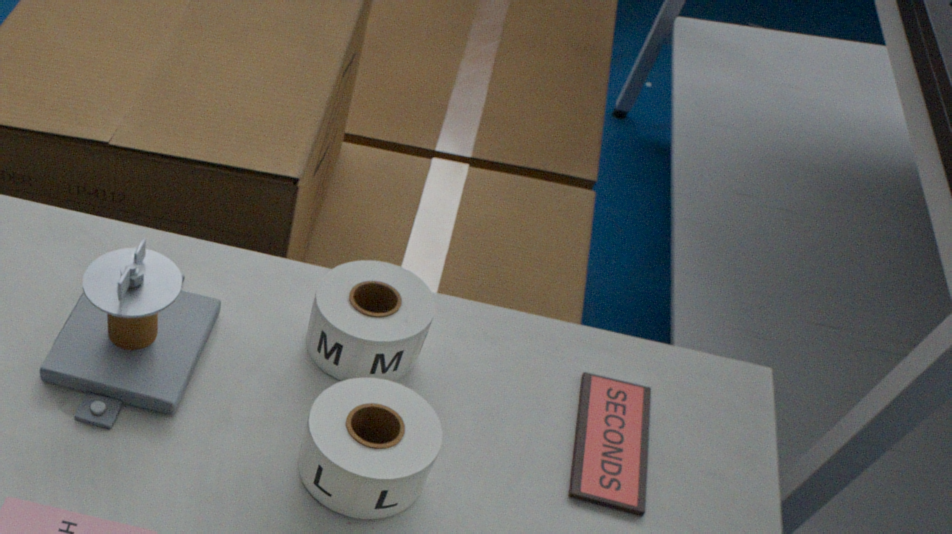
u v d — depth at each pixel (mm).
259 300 583
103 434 520
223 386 540
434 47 1346
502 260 1064
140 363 535
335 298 526
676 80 1787
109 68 859
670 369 542
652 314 1729
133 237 621
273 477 500
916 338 1366
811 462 829
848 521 1177
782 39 1870
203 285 592
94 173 817
